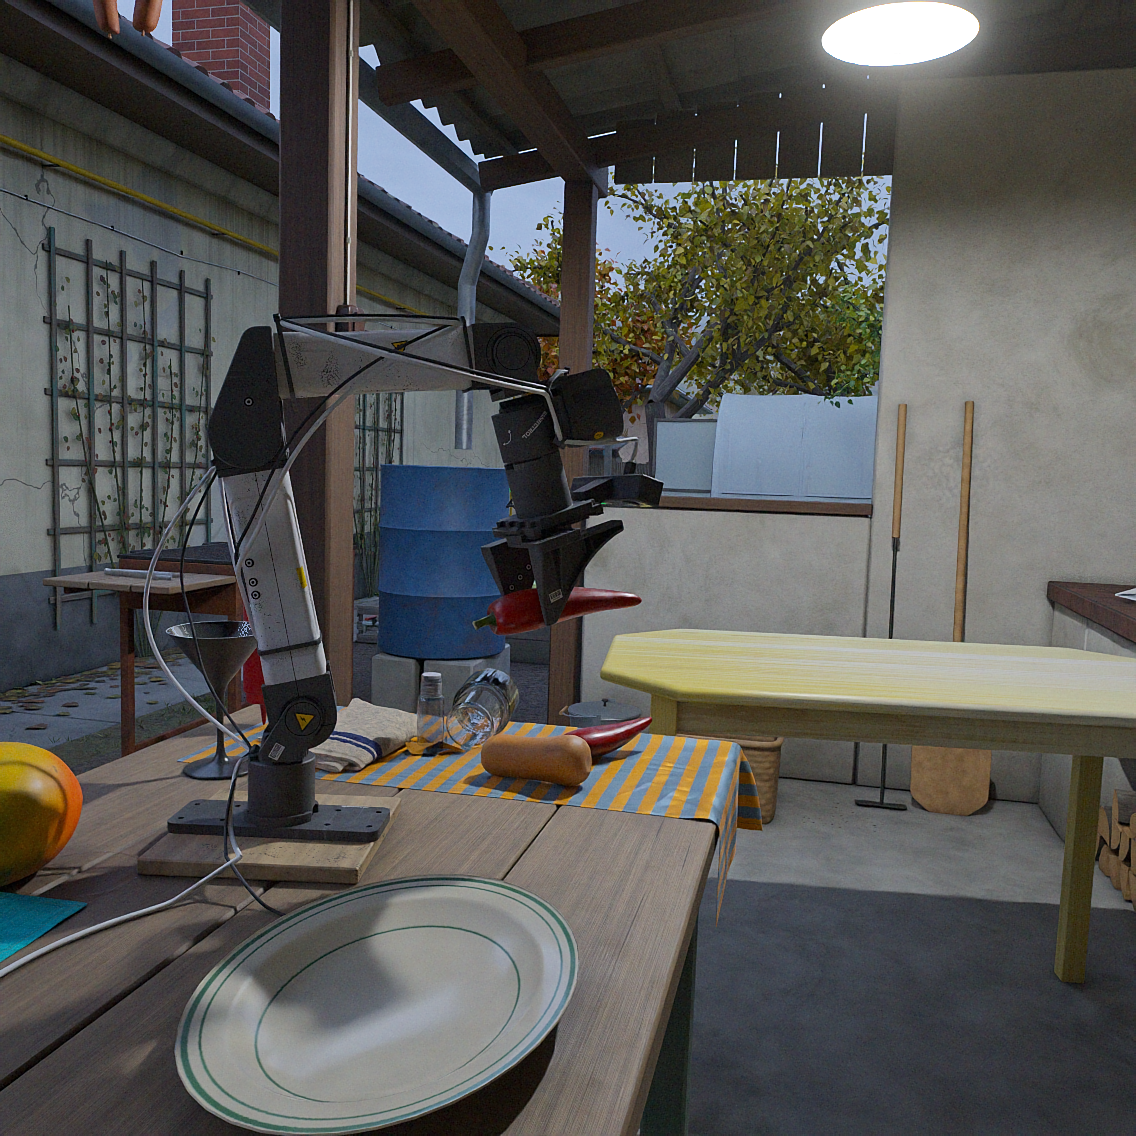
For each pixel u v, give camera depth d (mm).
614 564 3895
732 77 3625
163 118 5230
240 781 1161
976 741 1837
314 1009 671
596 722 3576
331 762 1208
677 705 1881
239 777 1175
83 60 4495
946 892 2809
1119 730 1808
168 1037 644
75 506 5170
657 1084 1361
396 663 4366
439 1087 559
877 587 3671
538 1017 633
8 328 4681
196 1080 555
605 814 1090
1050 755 3443
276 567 935
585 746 1170
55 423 4970
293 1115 530
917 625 3650
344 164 1868
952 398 3554
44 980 709
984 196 3472
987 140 3454
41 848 841
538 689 5234
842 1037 2062
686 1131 1390
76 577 2854
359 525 8349
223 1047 592
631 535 3869
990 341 3508
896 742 1853
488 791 1153
